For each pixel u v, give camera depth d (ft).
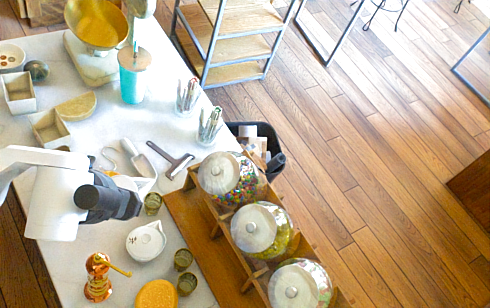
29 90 4.503
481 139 10.362
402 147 9.585
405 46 11.700
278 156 6.159
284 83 9.805
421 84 10.968
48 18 8.858
